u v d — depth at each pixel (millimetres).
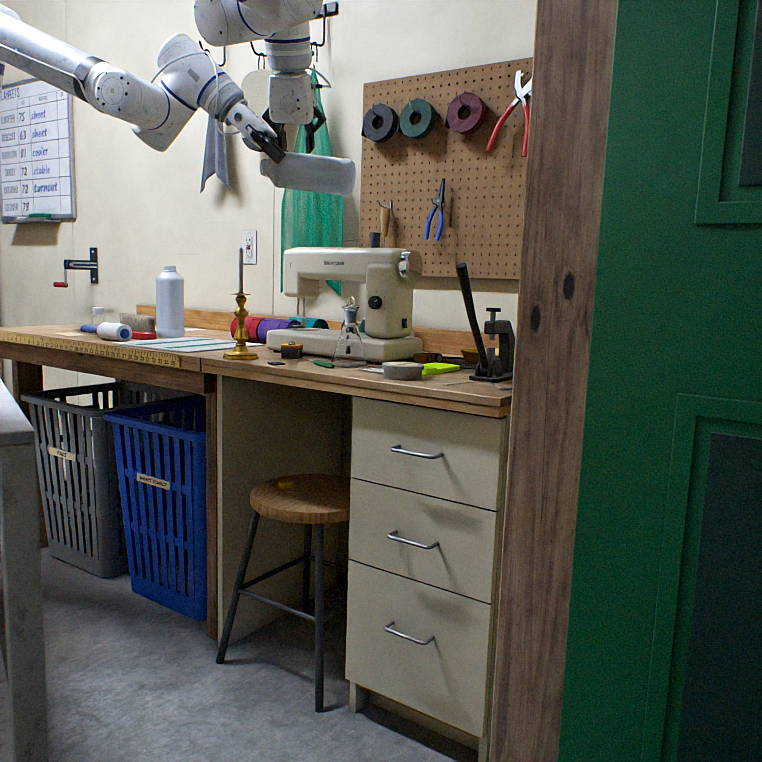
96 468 2178
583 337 1124
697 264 973
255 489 1780
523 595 1234
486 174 1858
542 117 1123
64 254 3048
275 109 1552
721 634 1006
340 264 1767
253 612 1957
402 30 1984
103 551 2243
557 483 1175
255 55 2305
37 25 2980
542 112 1122
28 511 786
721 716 1018
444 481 1387
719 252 956
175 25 2504
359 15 2060
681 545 1023
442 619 1425
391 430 1447
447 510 1390
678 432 1009
